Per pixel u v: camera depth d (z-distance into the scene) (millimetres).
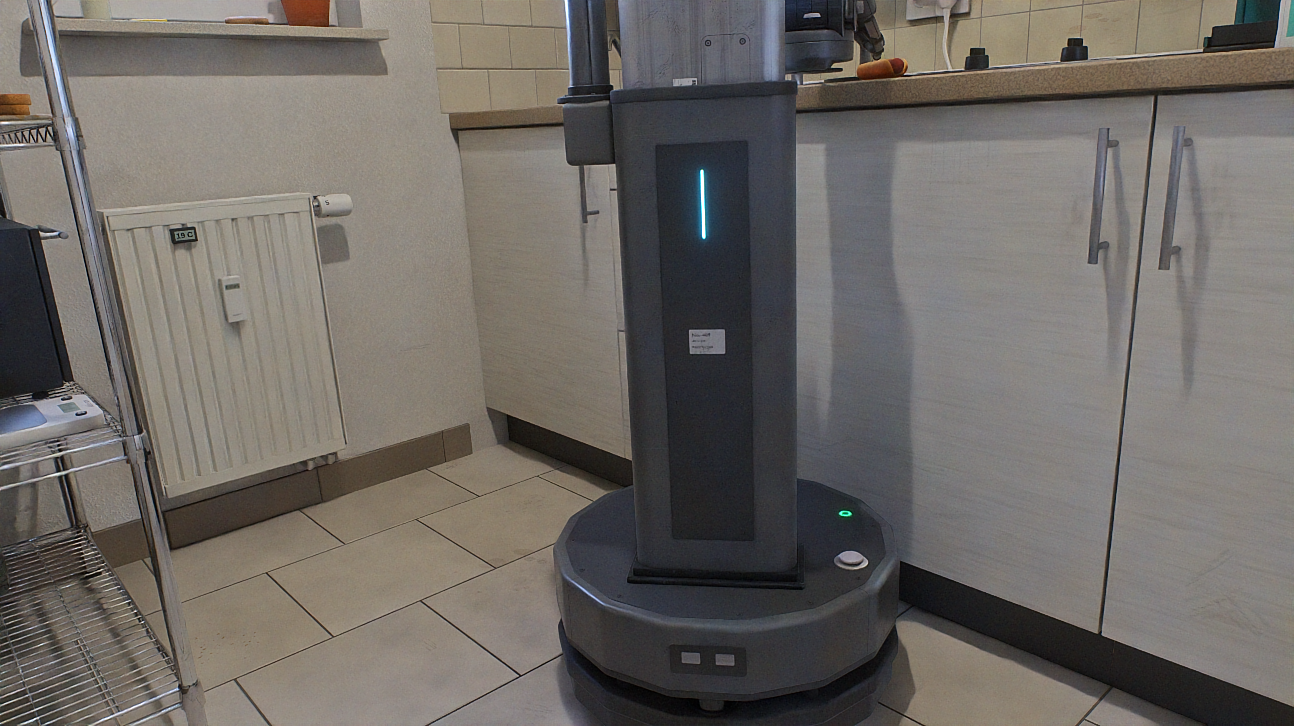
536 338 2177
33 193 1669
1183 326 1088
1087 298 1167
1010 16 1717
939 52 1841
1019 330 1247
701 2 1023
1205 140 1027
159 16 1851
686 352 1127
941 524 1415
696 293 1103
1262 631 1096
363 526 2013
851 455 1521
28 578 1763
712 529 1190
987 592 1379
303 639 1567
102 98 1717
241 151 1906
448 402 2364
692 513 1188
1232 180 1015
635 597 1186
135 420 1137
